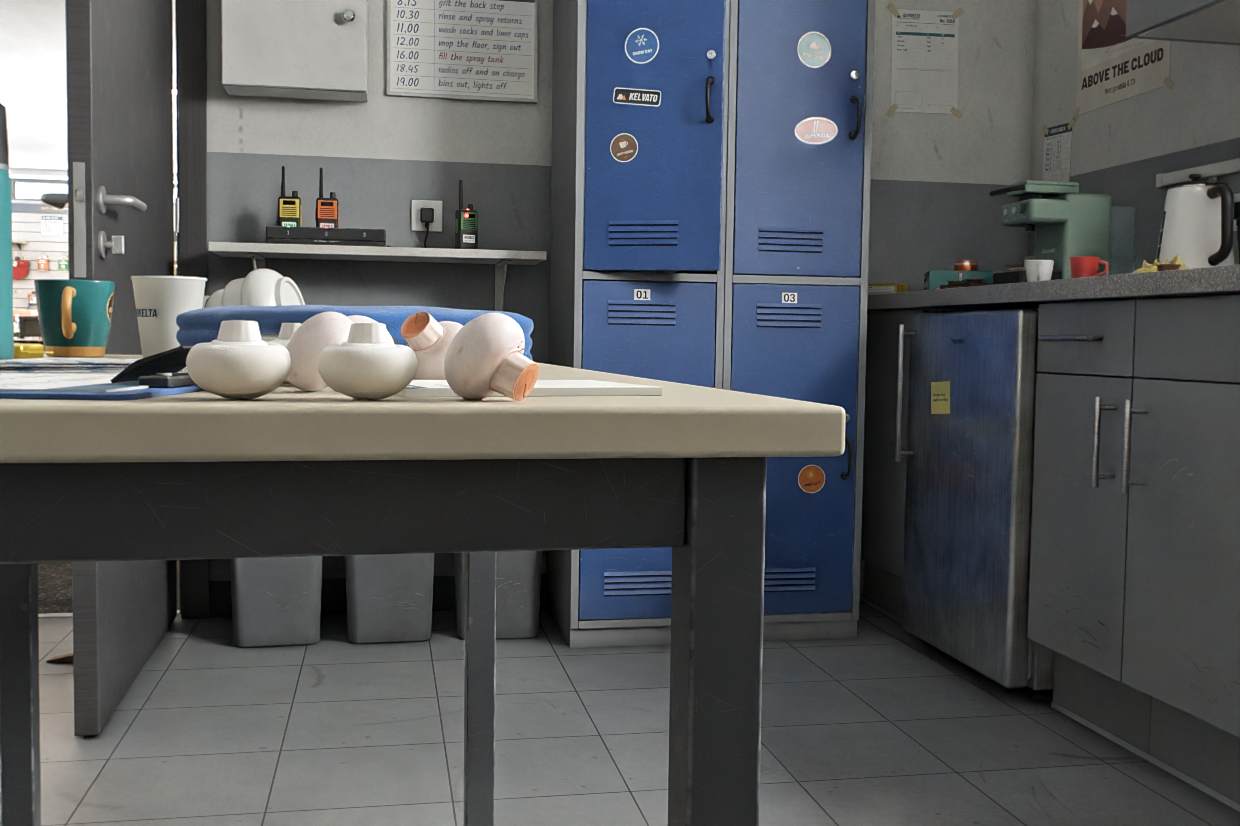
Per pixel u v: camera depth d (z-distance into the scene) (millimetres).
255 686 2679
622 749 2303
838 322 3123
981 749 2333
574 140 2991
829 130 3086
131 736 2337
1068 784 2154
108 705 2405
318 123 3298
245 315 1155
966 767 2233
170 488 570
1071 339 2348
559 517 613
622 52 2937
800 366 3110
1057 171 3546
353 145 3319
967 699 2659
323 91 3178
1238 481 1951
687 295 3042
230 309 1210
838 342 3126
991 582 2661
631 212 2954
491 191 3397
